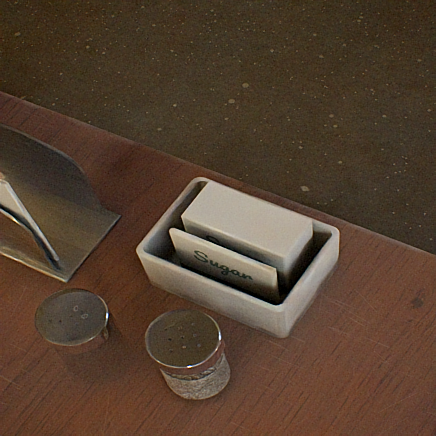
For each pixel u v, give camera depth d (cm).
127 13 171.2
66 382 57.3
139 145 65.9
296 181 150.1
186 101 159.9
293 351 57.2
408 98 156.6
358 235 60.9
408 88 157.7
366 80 159.2
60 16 172.2
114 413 56.1
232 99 159.3
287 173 151.0
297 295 54.0
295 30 166.0
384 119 154.9
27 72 166.0
